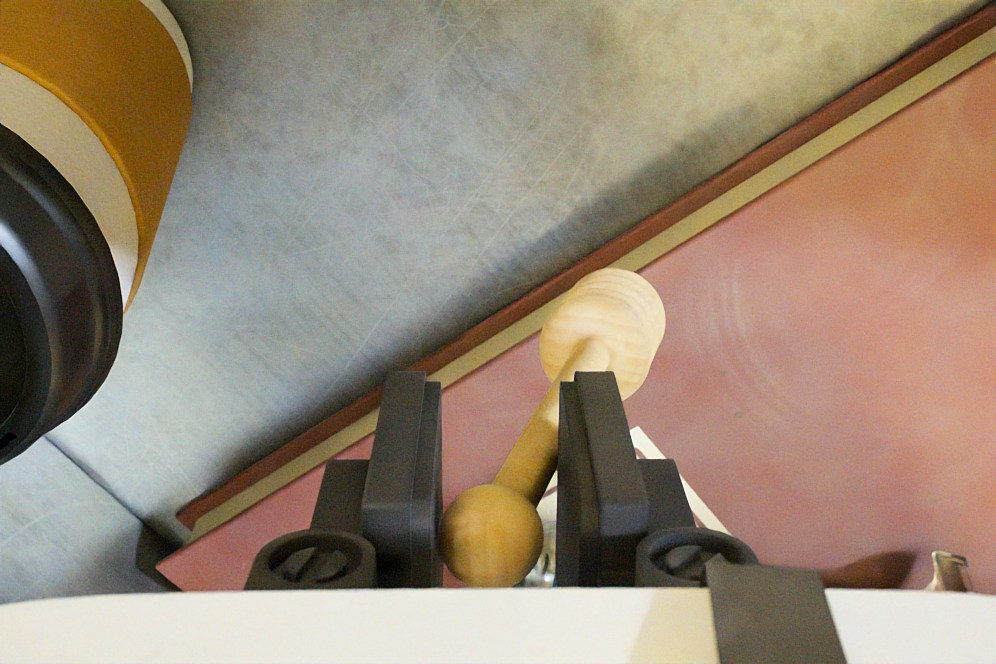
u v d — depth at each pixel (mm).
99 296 187
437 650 82
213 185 286
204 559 322
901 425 290
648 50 264
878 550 311
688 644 83
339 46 266
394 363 312
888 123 248
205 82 272
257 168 283
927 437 291
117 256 194
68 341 182
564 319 218
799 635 82
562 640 83
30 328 178
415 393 154
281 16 263
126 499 340
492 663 81
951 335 275
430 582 131
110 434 328
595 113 273
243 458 331
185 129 250
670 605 88
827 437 292
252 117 276
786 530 309
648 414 290
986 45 253
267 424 324
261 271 298
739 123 273
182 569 324
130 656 82
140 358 314
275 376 316
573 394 157
